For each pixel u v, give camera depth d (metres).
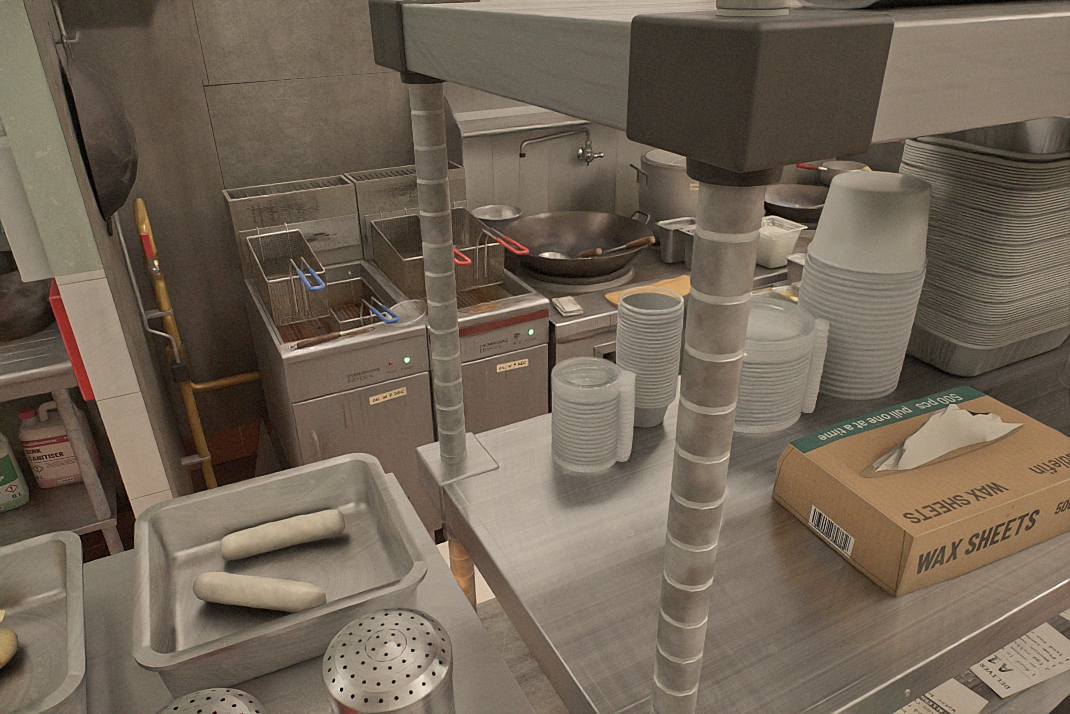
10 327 2.163
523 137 3.059
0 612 0.514
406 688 0.380
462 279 2.529
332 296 2.585
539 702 0.826
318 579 0.571
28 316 2.191
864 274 0.727
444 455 0.688
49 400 2.696
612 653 0.498
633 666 0.489
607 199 3.377
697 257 0.290
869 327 0.748
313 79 2.655
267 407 2.840
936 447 0.582
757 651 0.498
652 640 0.508
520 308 2.262
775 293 2.383
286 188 2.528
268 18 2.511
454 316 0.625
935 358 0.841
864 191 0.706
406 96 2.830
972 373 0.817
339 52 2.657
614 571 0.567
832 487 0.570
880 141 0.265
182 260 2.706
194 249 2.709
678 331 0.694
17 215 1.604
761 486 0.657
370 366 2.089
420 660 0.393
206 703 0.372
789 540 0.594
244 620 0.536
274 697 0.482
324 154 2.779
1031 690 0.744
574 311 2.373
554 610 0.533
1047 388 0.800
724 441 0.322
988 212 0.731
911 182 0.728
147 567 0.519
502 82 0.378
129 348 1.769
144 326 2.278
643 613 0.529
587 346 2.465
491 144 3.007
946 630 0.511
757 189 0.271
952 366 0.821
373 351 2.074
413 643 0.402
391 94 2.801
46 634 0.528
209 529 0.599
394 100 2.815
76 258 1.641
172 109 2.494
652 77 0.265
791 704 0.462
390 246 2.399
